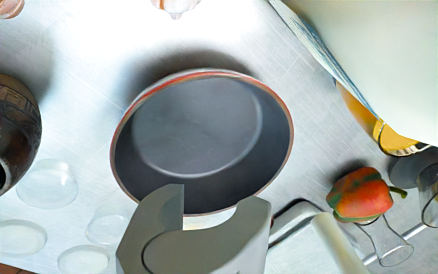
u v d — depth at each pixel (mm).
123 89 368
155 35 342
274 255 540
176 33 345
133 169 406
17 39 314
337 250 175
